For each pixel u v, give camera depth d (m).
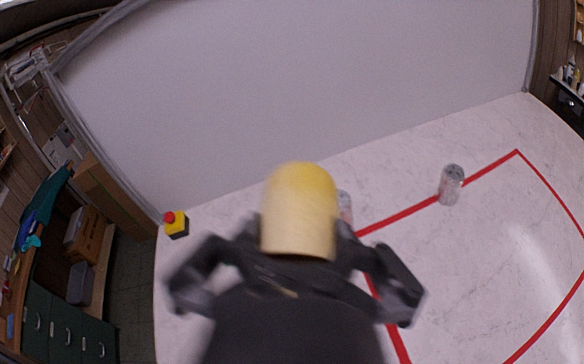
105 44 0.362
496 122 0.715
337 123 0.713
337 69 0.592
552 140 0.567
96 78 0.405
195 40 0.447
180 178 0.692
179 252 0.670
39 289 0.639
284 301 0.067
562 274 0.296
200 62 0.487
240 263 0.133
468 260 0.451
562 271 0.301
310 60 0.558
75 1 1.328
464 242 0.484
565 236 0.350
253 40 0.488
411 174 0.665
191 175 0.697
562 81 0.773
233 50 0.492
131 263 1.604
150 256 1.615
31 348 0.358
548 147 0.556
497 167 0.588
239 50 0.496
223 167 0.712
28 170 1.118
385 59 0.597
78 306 1.118
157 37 0.409
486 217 0.502
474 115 0.770
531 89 1.412
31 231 0.724
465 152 0.664
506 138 0.650
